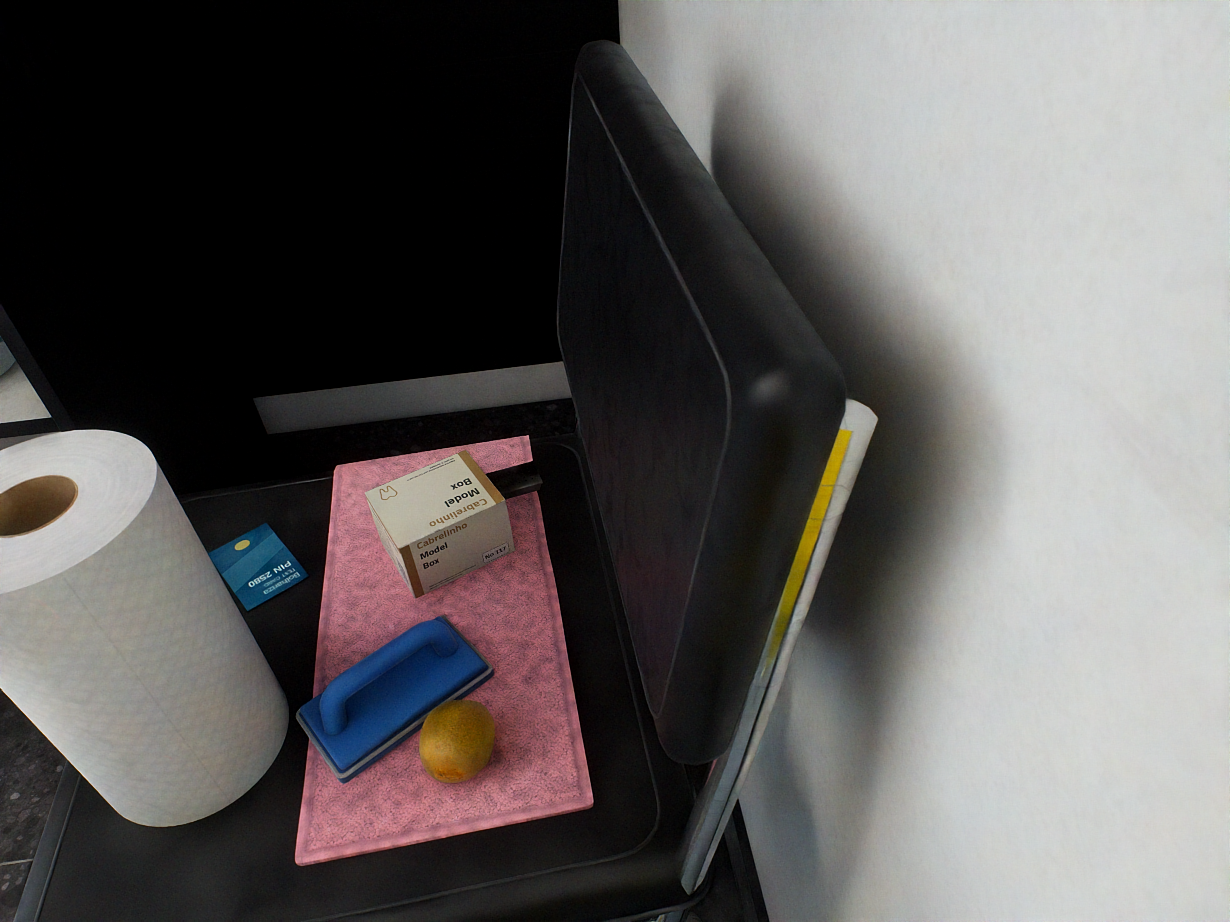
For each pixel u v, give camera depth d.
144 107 1.112
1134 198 0.211
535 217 1.284
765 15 0.490
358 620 0.656
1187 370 0.201
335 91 1.130
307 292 1.315
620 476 0.497
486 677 0.602
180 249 1.201
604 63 0.545
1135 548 0.227
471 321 1.388
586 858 0.515
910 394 0.357
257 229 1.239
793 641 0.377
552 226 1.298
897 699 0.417
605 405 0.532
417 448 1.533
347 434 1.491
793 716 0.638
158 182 1.157
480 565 0.687
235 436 1.318
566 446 0.805
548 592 0.667
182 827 0.542
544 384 1.491
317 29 1.079
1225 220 0.184
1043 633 0.278
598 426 0.558
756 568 0.335
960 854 0.366
